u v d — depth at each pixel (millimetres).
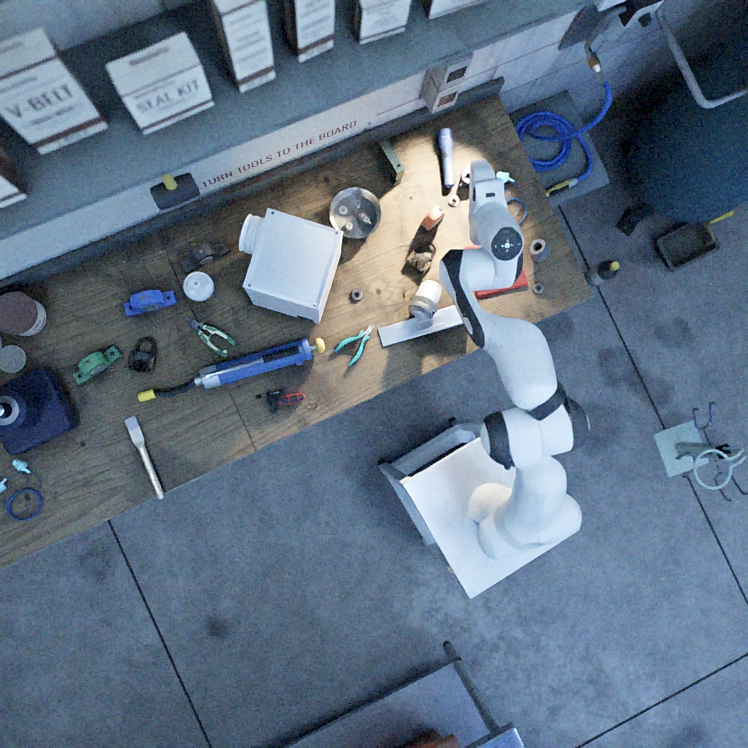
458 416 2745
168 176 1387
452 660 2456
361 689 2627
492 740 1798
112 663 2542
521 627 2708
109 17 983
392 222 1873
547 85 2115
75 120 944
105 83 1003
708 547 2810
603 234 2864
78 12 946
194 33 1023
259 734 2577
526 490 1296
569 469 2775
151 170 1001
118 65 887
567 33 1779
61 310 1766
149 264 1798
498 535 1467
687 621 2778
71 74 856
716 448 2522
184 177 1448
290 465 2663
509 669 2691
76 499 1736
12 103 848
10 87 819
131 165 998
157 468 1762
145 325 1785
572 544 2753
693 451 2690
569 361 2809
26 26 928
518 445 1270
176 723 2549
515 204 1913
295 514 2651
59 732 2506
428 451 2500
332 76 1039
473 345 1871
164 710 2548
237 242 1826
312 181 1859
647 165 2449
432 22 1062
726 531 2823
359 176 1873
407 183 1886
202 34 1024
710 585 2799
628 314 2850
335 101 1038
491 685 2679
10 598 2522
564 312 2822
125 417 1763
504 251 1350
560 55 1919
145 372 1776
